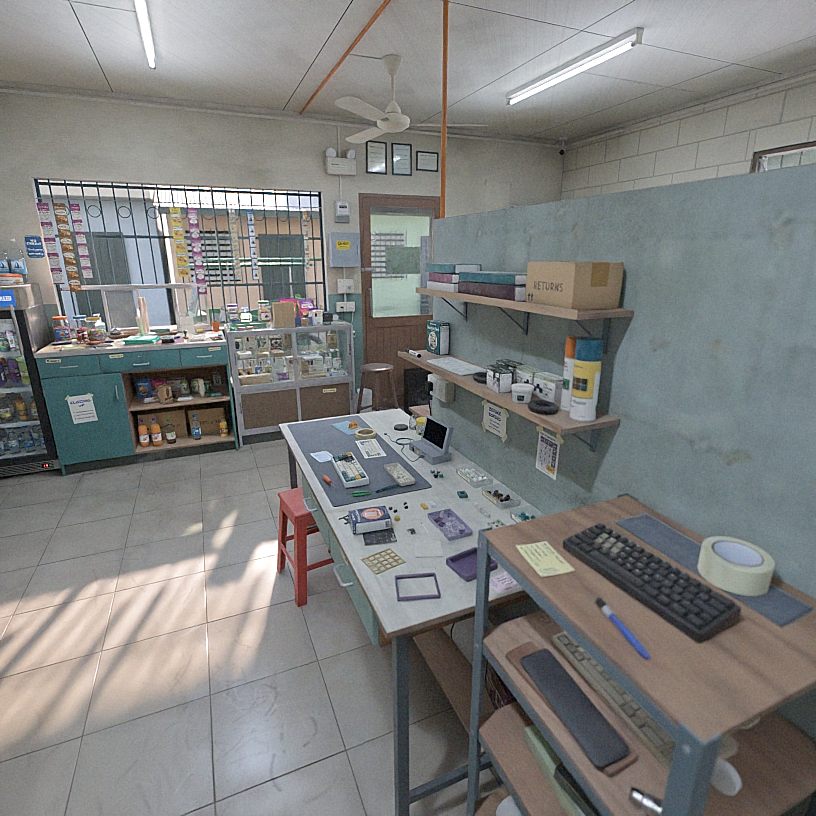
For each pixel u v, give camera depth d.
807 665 0.727
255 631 2.110
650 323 1.127
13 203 3.524
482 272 1.529
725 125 3.637
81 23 2.512
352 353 4.312
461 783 1.501
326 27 2.566
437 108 3.996
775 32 2.637
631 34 2.601
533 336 1.530
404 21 2.500
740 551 0.941
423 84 3.430
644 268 1.125
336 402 4.403
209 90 3.542
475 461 1.970
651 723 0.913
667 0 2.301
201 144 3.881
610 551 0.959
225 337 4.307
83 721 1.704
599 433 1.318
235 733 1.660
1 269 3.486
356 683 1.853
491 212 1.660
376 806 1.439
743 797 0.804
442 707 1.753
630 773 0.842
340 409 4.437
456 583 1.251
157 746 1.617
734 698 0.674
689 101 3.829
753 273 0.907
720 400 0.995
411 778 1.516
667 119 4.056
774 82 3.303
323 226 4.452
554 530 1.084
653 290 1.109
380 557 1.358
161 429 3.965
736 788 0.788
